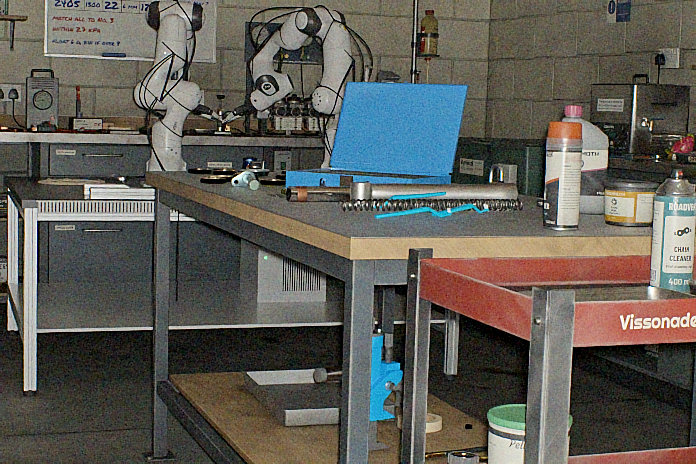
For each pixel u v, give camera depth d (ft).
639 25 19.008
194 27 15.575
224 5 22.054
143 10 21.533
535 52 22.106
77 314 15.985
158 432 12.363
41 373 16.021
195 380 12.107
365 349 7.030
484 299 5.555
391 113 10.608
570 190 7.503
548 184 7.550
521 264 6.535
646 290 5.915
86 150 19.456
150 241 19.944
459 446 10.044
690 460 7.026
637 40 19.063
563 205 7.506
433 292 6.081
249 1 22.184
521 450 5.756
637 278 6.782
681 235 6.350
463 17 23.590
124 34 21.467
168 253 12.210
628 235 7.371
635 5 19.122
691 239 6.379
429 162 10.322
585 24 20.500
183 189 10.716
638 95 16.327
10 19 20.406
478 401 15.260
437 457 9.710
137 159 19.738
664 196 6.364
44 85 20.452
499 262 6.490
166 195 11.793
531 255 7.172
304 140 20.523
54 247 19.446
